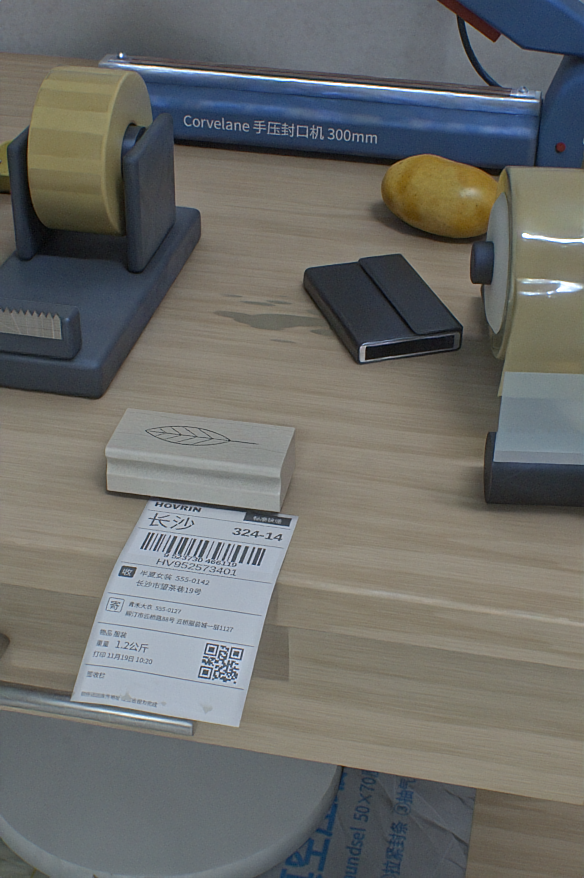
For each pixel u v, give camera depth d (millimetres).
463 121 1048
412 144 1057
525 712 693
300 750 739
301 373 810
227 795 1219
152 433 700
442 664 688
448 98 1067
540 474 682
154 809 1202
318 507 700
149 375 805
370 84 1078
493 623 640
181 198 1018
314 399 786
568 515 698
